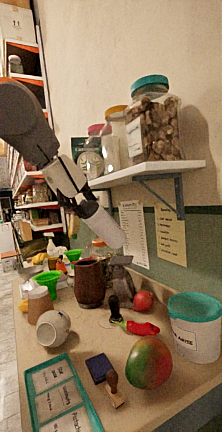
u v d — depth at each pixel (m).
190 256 0.678
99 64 1.027
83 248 1.695
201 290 0.658
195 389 0.456
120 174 0.601
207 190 0.586
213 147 0.551
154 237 0.834
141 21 0.723
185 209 0.667
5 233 5.186
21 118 0.445
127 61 0.825
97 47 1.021
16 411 1.361
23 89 0.462
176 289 0.762
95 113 1.145
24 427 0.417
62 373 0.531
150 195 0.818
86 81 1.188
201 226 0.622
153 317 0.736
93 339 0.656
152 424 0.406
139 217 0.907
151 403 0.436
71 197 0.571
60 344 0.626
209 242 0.605
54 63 1.671
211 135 0.551
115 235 0.673
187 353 0.528
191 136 0.608
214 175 0.560
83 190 0.654
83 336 0.676
